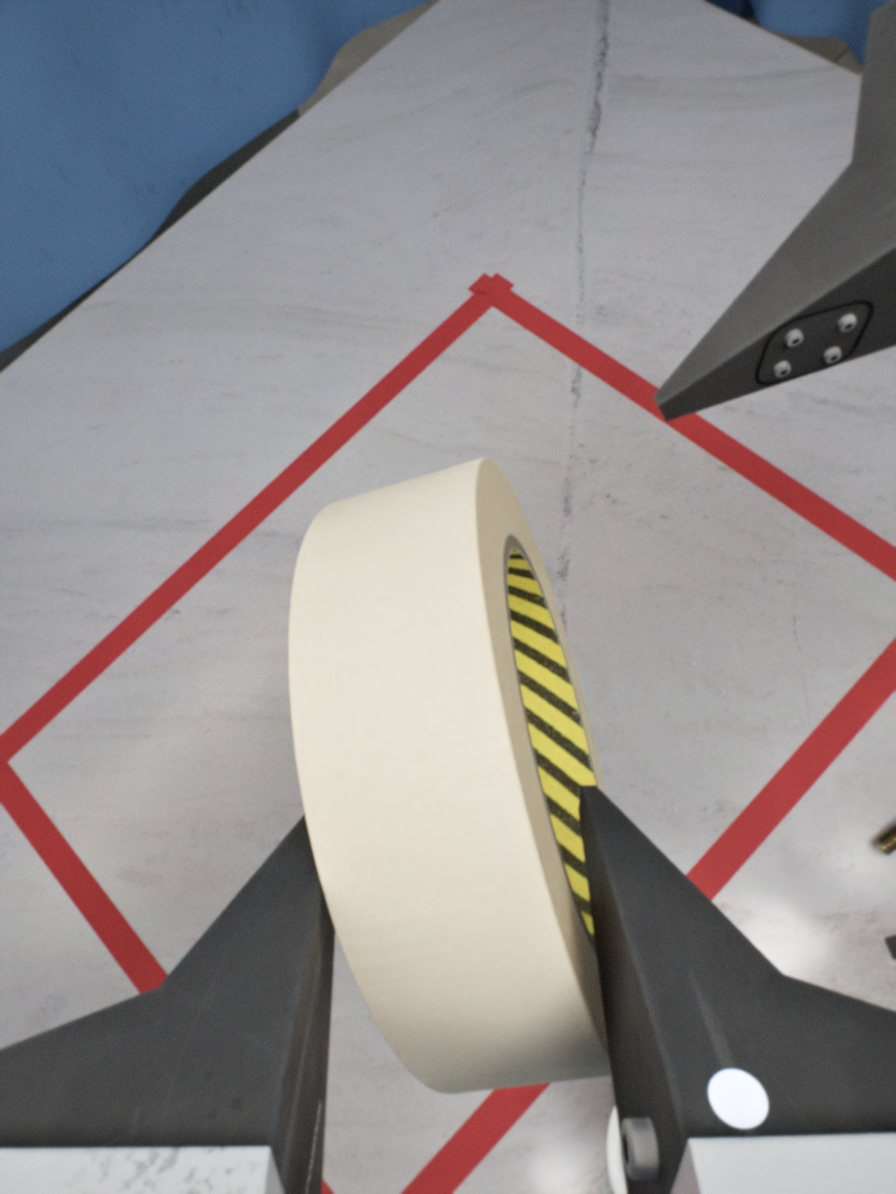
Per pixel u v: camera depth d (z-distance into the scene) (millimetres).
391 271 643
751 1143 80
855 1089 86
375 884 115
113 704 556
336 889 117
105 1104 87
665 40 683
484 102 688
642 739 500
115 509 607
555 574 542
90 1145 84
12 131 561
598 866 124
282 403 617
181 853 516
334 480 589
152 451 619
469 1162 440
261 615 562
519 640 198
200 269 671
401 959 117
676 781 489
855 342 142
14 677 573
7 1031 495
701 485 549
